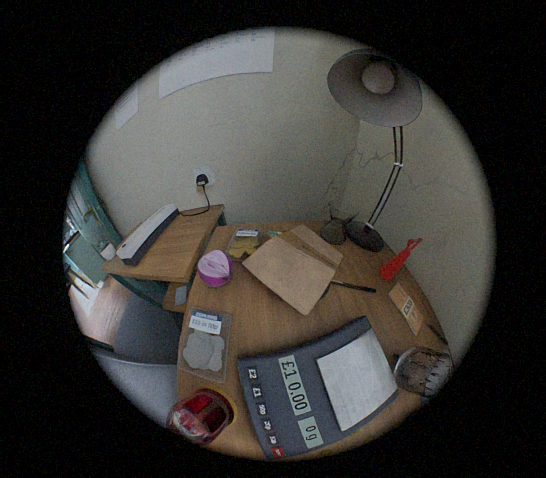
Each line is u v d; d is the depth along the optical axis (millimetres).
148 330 427
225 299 179
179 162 305
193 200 448
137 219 390
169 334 492
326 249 261
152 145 193
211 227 366
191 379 63
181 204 442
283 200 541
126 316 384
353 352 88
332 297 188
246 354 115
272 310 172
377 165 287
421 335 79
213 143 301
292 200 547
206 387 59
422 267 172
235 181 438
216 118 230
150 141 175
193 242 282
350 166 432
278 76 135
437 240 124
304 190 515
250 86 159
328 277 162
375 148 262
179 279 199
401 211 241
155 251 242
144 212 385
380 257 265
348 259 261
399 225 257
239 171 410
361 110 83
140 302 577
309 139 345
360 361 76
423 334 78
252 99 203
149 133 146
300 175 460
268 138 332
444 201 87
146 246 236
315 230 350
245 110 233
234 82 132
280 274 173
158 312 591
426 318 100
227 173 405
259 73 117
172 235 306
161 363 91
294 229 290
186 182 378
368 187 369
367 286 200
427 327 84
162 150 234
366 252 281
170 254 240
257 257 208
